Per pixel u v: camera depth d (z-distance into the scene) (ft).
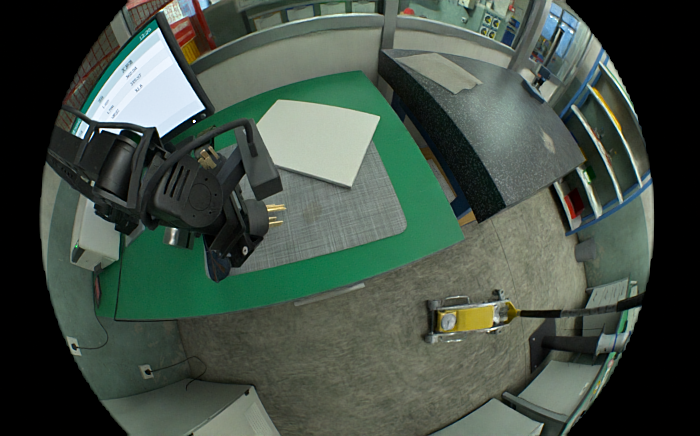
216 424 0.991
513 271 3.239
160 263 1.019
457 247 3.507
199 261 1.036
